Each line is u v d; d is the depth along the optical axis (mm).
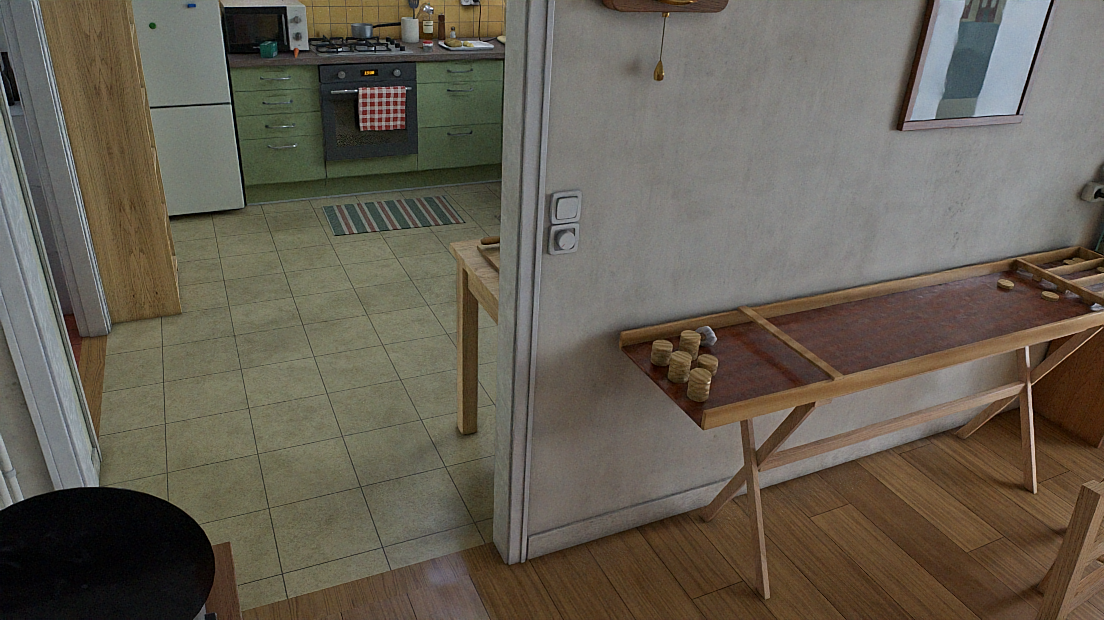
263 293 3810
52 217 3088
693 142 1930
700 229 2067
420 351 3405
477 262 2462
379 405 3029
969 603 2280
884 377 1990
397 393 3109
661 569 2350
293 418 2922
